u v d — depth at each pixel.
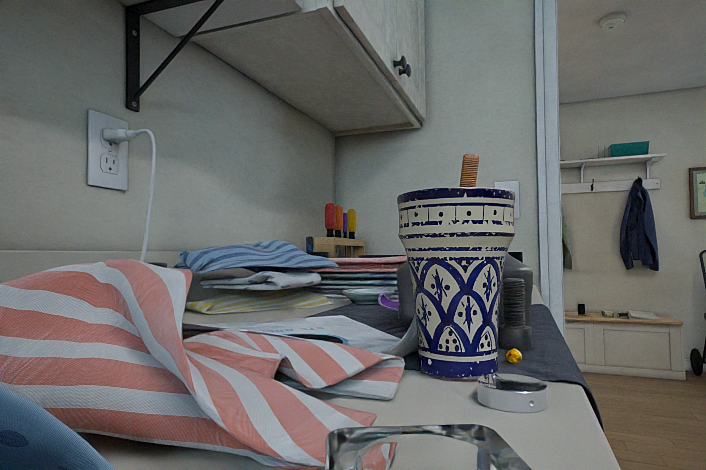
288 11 0.767
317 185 1.440
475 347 0.316
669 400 3.107
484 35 1.421
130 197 0.749
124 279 0.246
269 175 1.165
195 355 0.245
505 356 0.391
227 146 1.000
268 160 1.162
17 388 0.206
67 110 0.651
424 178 1.470
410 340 0.355
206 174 0.931
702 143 3.928
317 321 0.598
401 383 0.314
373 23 0.930
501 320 0.473
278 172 1.208
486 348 0.320
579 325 3.863
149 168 0.789
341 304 0.824
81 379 0.209
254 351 0.258
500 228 0.313
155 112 0.806
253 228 1.089
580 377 0.325
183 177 0.867
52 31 0.635
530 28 1.375
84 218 0.671
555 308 1.312
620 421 2.717
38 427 0.135
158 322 0.222
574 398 0.281
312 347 0.295
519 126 1.374
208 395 0.192
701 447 2.366
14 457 0.148
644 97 4.091
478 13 1.431
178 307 0.221
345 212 1.564
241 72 1.051
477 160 0.488
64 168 0.644
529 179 1.358
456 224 0.307
